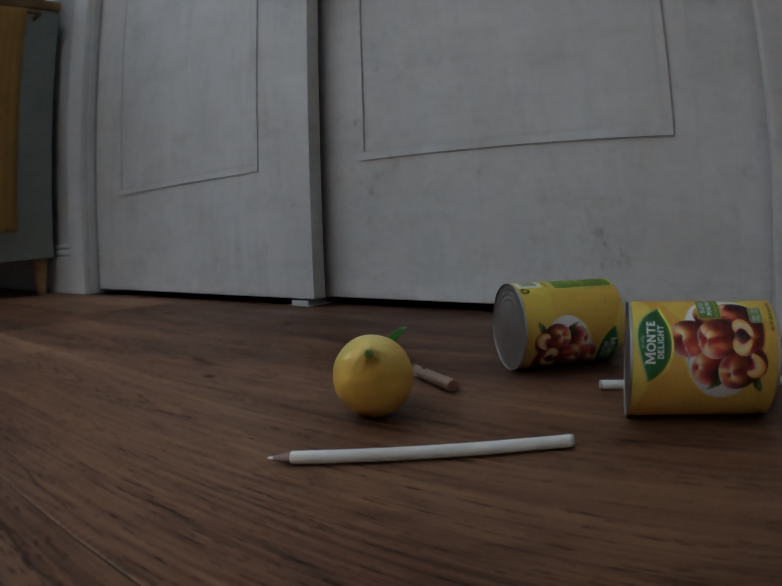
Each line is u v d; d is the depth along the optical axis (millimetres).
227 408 472
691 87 744
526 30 873
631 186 813
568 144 859
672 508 264
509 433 395
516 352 558
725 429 362
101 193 1532
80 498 292
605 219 840
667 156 778
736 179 726
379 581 224
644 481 299
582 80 834
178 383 555
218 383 554
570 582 213
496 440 359
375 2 1023
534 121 885
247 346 738
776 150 619
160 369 616
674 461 321
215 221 1252
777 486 267
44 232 1612
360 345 421
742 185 722
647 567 216
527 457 350
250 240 1195
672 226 785
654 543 234
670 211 785
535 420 418
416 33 983
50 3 1528
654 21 757
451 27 945
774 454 309
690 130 754
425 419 434
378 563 239
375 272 1081
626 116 804
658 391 376
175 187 1326
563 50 844
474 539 256
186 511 286
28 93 1528
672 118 764
